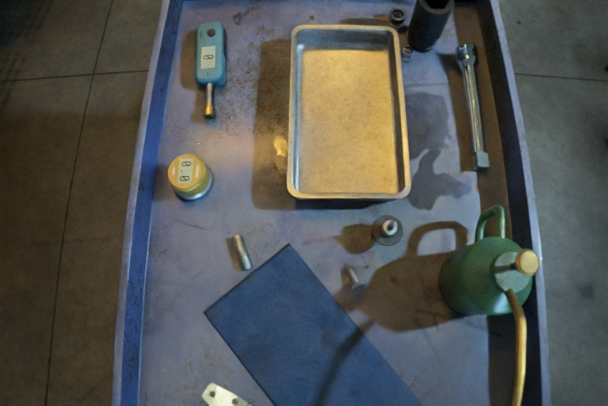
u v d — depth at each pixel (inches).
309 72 24.31
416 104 23.84
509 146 21.95
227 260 21.70
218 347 20.47
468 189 22.32
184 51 25.42
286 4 26.18
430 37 23.06
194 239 22.06
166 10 23.87
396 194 20.51
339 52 24.64
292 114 21.90
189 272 21.58
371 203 22.29
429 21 21.75
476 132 22.26
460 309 19.36
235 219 22.29
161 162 23.36
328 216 22.17
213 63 23.78
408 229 21.83
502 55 22.34
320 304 20.78
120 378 18.12
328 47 24.77
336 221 22.09
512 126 21.51
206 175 21.70
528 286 16.78
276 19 25.85
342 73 24.22
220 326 20.66
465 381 19.53
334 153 22.83
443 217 21.94
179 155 23.43
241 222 22.24
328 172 22.54
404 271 21.23
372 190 22.18
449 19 25.54
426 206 22.13
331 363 19.99
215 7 26.34
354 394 19.52
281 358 20.14
